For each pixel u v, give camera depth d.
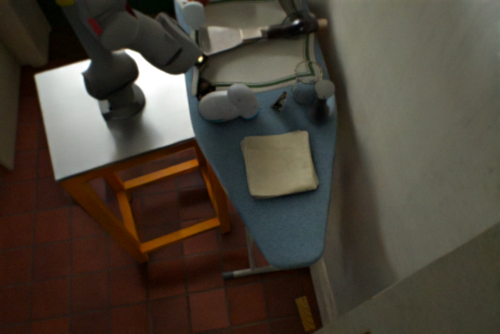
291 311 1.610
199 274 1.666
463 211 0.582
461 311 0.337
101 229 1.740
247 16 1.057
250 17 1.056
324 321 1.549
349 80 0.958
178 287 1.644
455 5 0.531
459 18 0.527
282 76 0.980
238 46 1.017
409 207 0.749
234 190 0.858
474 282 0.315
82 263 1.680
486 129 0.507
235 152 0.895
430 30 0.597
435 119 0.619
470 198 0.561
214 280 1.656
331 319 1.444
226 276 1.633
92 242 1.717
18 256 1.690
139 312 1.604
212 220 1.617
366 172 0.936
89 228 1.742
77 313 1.600
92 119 1.005
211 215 1.770
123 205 1.639
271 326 1.587
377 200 0.896
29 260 1.683
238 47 1.015
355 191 1.032
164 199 1.799
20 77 2.061
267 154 0.880
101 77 0.896
